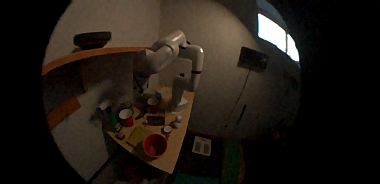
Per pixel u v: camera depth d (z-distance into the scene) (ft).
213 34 1.896
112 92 1.381
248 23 1.263
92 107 0.971
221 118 2.947
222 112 2.817
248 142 2.738
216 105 2.804
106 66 1.148
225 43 1.867
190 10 1.789
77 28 0.441
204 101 2.940
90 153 0.735
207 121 3.298
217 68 2.274
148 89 2.728
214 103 2.805
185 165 2.357
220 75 2.321
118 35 1.181
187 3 1.697
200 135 3.841
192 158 2.651
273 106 1.654
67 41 0.376
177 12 1.946
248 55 1.593
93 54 0.431
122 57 1.444
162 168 0.733
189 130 3.969
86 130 0.803
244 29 1.419
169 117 1.685
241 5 1.064
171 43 0.834
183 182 1.623
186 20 1.987
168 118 1.656
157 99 1.742
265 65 1.404
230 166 1.799
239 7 1.138
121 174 1.460
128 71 1.704
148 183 1.189
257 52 1.414
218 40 1.915
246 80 1.929
